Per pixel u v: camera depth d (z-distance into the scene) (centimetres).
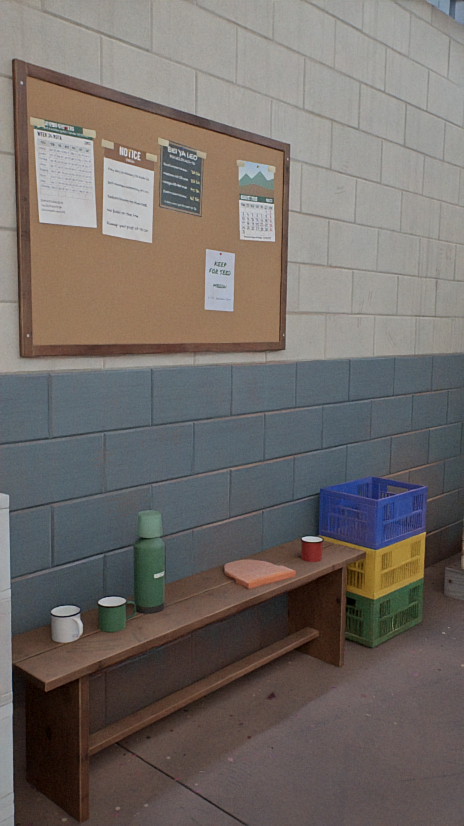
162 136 238.3
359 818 203.4
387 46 332.8
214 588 251.7
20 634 212.2
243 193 269.0
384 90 334.2
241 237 270.2
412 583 325.5
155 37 234.3
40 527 219.2
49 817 202.1
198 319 258.1
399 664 294.7
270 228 281.9
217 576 262.3
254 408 287.3
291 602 304.6
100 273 225.1
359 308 335.8
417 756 232.7
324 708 260.2
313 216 304.6
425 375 388.6
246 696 267.6
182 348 252.7
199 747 235.4
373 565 303.5
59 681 187.8
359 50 316.6
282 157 283.6
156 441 250.5
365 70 321.3
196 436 264.7
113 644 206.3
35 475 216.2
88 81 215.1
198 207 252.9
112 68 223.2
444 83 373.5
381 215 342.1
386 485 341.6
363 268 335.1
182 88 244.6
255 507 293.6
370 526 302.8
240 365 278.9
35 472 216.1
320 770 224.5
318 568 272.6
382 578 308.0
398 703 264.6
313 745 237.5
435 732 246.5
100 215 223.2
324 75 300.2
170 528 259.3
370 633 307.1
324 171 306.5
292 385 304.0
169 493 257.4
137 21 228.4
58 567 225.8
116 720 249.3
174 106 242.7
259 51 270.5
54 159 209.6
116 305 230.8
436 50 364.6
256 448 290.6
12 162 201.7
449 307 401.4
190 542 267.6
